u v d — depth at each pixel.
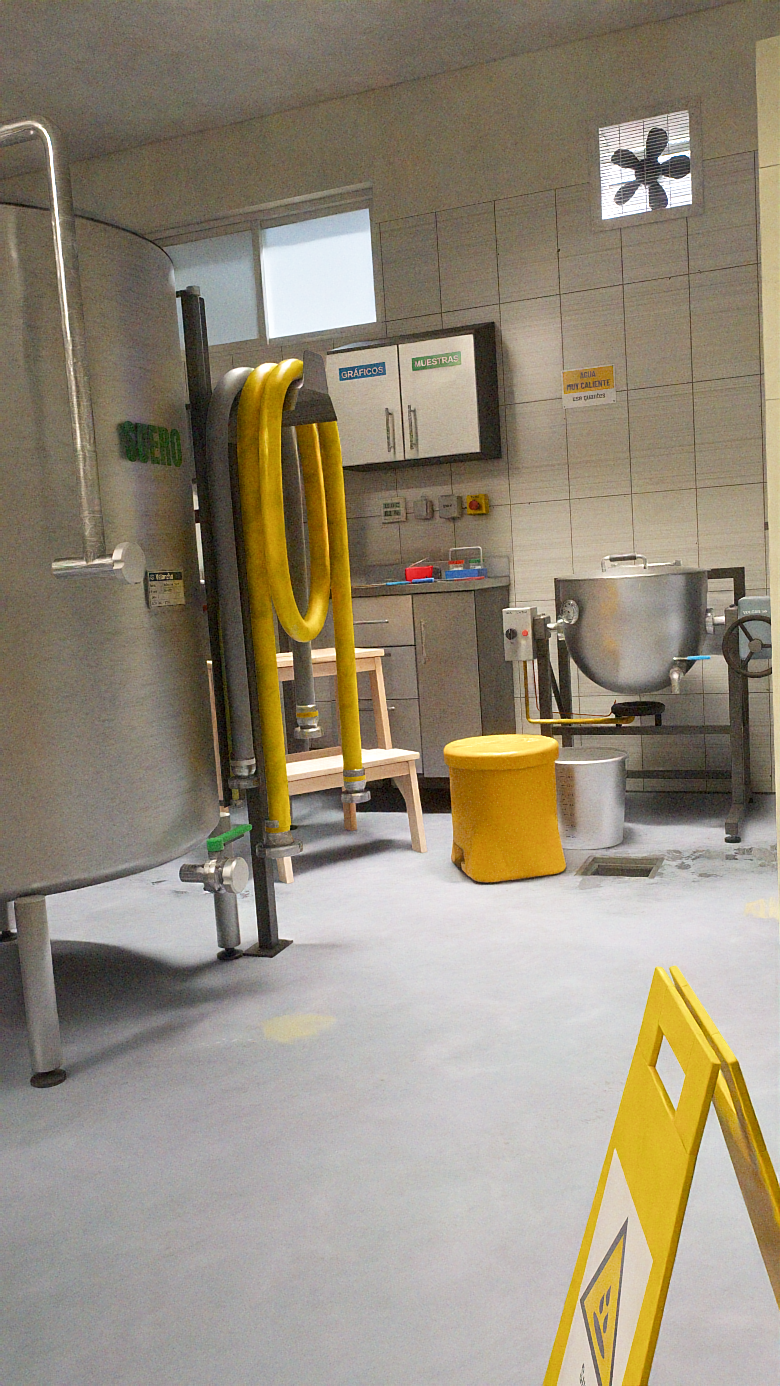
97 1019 2.500
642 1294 0.866
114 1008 2.559
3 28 3.842
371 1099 2.034
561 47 4.238
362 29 4.020
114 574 2.053
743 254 4.100
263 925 2.872
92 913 3.324
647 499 4.341
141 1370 1.369
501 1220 1.632
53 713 2.169
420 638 4.240
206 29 3.944
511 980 2.569
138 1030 2.423
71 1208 1.740
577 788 3.634
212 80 4.348
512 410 4.490
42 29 3.866
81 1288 1.538
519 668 4.620
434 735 4.271
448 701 4.231
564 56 4.238
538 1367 1.329
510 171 4.369
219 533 2.580
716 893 3.115
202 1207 1.719
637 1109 0.983
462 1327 1.408
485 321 4.483
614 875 3.547
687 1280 1.470
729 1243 1.542
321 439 2.802
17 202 2.078
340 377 4.424
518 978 2.578
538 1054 2.174
